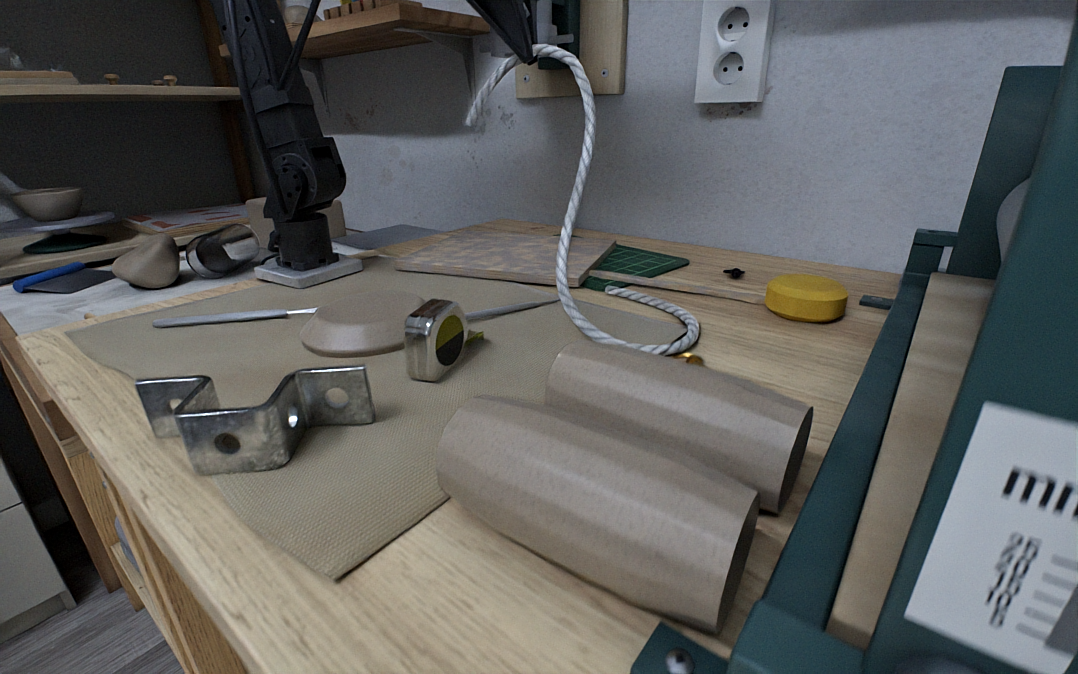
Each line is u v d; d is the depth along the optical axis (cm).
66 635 111.2
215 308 53.8
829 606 17.0
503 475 21.2
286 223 58.9
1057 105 8.3
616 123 79.3
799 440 23.6
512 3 45.2
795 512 25.1
